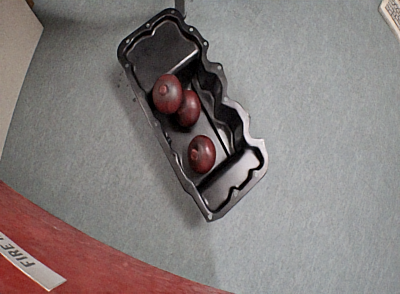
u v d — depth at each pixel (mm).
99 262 294
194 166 570
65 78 651
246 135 548
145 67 588
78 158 608
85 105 638
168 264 571
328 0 765
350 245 597
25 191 580
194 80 656
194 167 571
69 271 222
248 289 567
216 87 607
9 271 150
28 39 618
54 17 691
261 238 594
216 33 701
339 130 664
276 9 734
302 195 620
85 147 615
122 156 617
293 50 706
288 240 595
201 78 626
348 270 582
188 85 658
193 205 602
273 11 731
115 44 678
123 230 581
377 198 628
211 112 643
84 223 577
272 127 653
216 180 552
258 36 707
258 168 550
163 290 296
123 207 592
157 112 640
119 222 584
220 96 574
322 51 715
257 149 548
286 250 590
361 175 640
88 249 322
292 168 633
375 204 624
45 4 702
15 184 581
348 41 734
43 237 269
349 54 723
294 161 638
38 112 626
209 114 641
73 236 344
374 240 601
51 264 213
